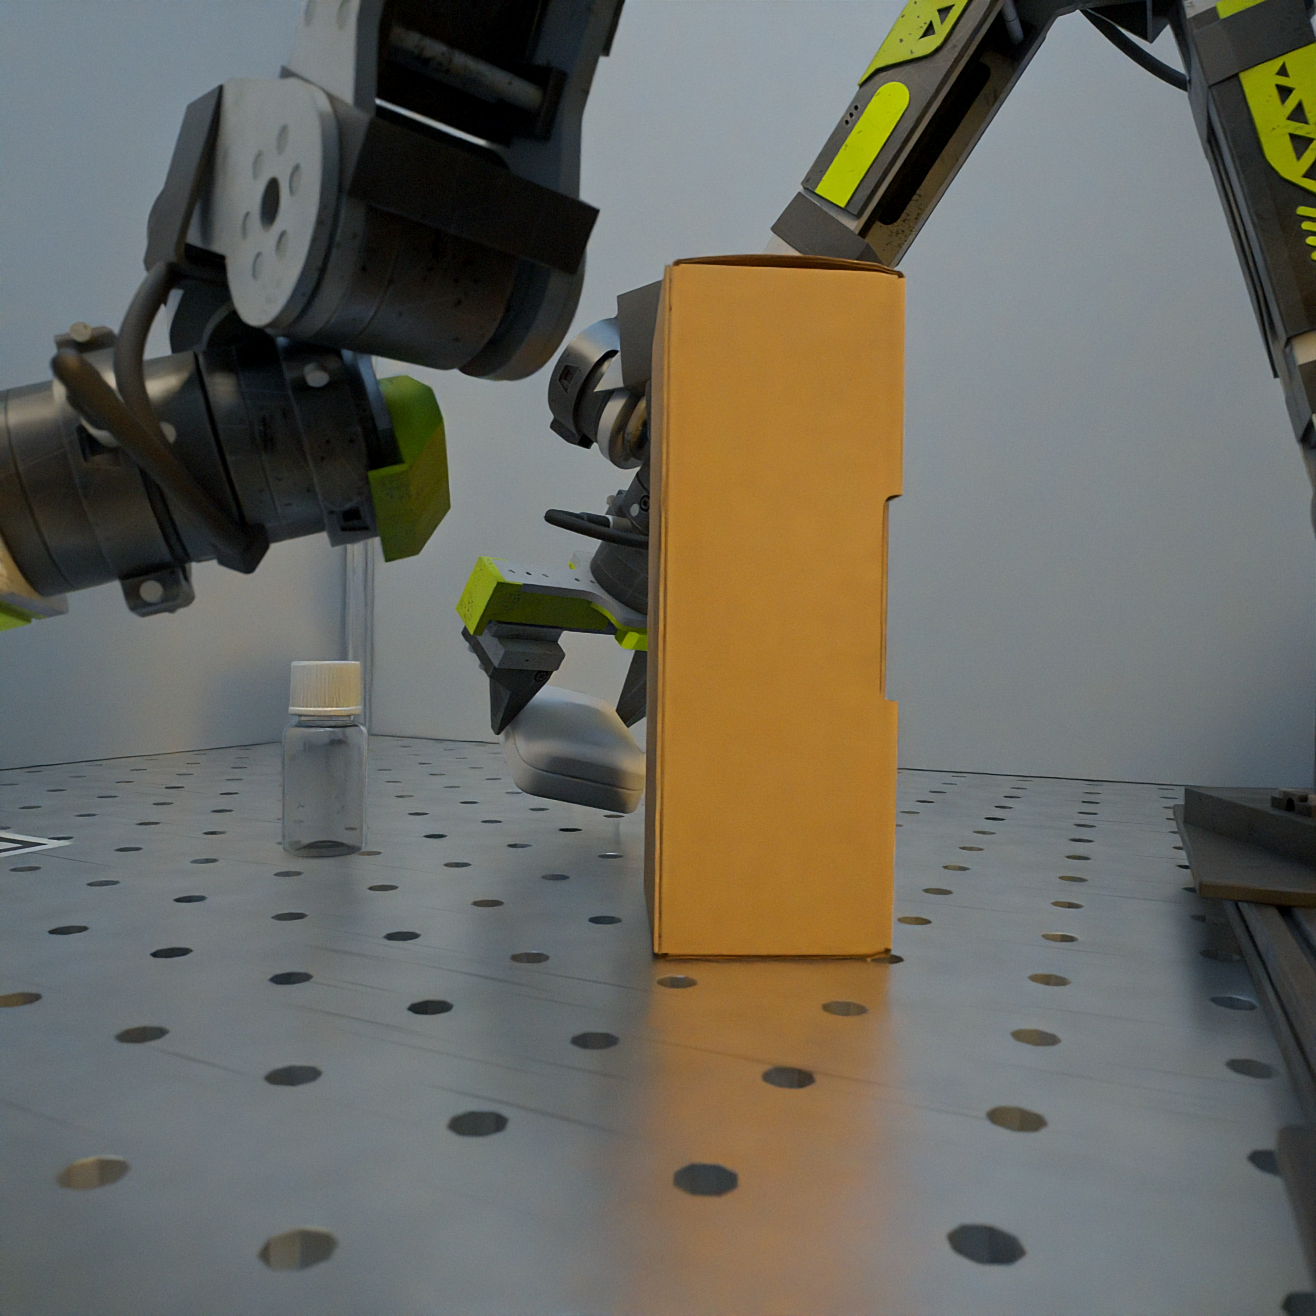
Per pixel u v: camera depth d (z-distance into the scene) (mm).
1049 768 807
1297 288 364
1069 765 800
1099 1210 177
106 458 251
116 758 828
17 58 726
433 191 218
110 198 804
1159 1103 220
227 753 884
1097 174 783
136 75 819
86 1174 187
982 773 828
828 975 309
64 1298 146
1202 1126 209
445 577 1043
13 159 728
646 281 945
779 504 320
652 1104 219
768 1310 149
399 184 213
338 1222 170
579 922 364
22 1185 177
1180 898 410
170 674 874
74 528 256
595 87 964
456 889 410
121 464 251
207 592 908
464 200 223
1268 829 373
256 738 965
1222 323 750
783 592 321
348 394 266
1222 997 291
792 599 321
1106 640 788
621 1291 153
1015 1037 264
